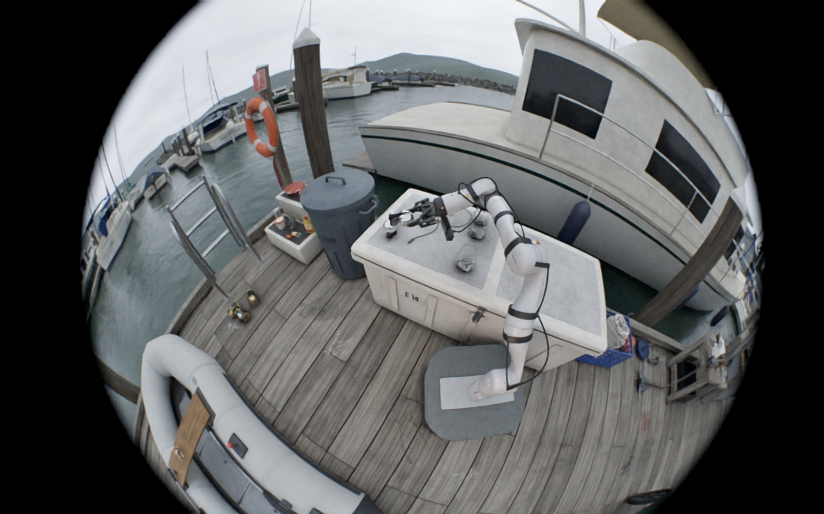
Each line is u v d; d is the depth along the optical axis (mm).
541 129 1742
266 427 667
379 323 1352
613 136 1337
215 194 1175
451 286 866
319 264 1640
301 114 1396
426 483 705
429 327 1299
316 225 1151
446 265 933
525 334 541
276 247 1736
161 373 512
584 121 1428
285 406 908
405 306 1225
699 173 698
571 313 787
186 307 1057
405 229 1073
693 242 1196
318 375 1081
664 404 679
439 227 1096
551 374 1127
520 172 1880
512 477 694
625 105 1012
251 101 1000
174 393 596
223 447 529
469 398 807
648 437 541
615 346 997
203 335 1054
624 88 885
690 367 691
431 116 2673
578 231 1695
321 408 949
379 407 1001
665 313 1004
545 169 1675
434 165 2442
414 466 777
